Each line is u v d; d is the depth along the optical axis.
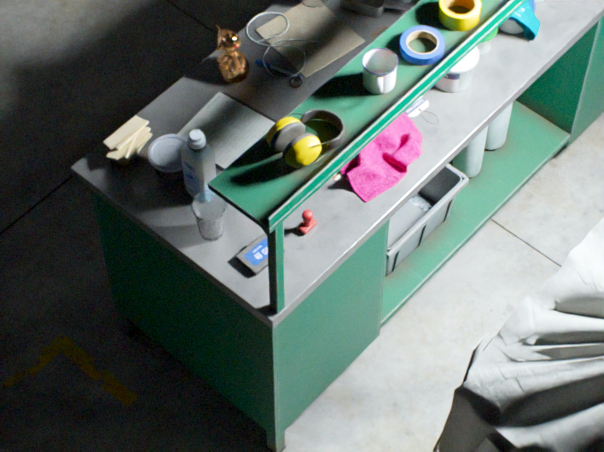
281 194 3.390
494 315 4.680
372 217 3.865
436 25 3.699
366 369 4.564
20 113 5.162
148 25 5.408
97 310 4.688
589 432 3.119
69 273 4.770
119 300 4.467
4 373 4.554
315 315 3.952
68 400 4.499
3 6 5.463
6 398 4.503
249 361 4.030
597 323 3.235
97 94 5.214
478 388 3.224
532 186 4.979
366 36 4.240
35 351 4.600
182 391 4.518
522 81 4.141
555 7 4.308
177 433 4.434
